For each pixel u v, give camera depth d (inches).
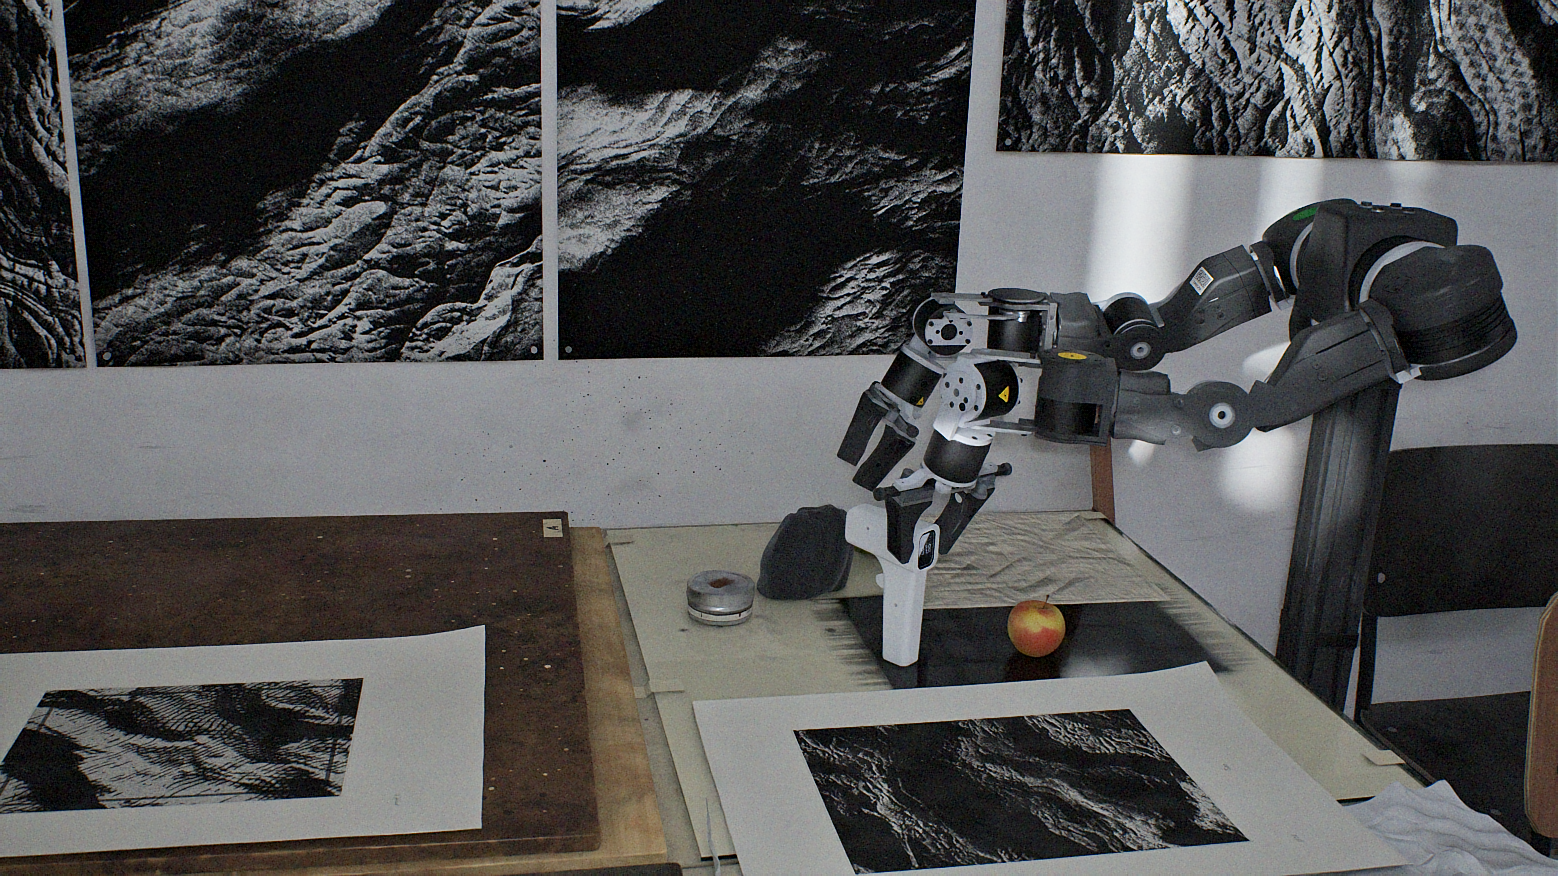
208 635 56.20
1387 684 88.72
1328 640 60.27
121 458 68.83
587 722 50.76
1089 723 55.05
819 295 73.34
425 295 69.26
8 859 41.54
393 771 47.01
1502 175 79.71
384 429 71.05
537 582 62.45
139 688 51.73
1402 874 45.97
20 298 65.49
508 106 67.55
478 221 68.77
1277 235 61.88
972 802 49.25
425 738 49.16
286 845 42.84
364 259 68.22
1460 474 82.38
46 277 65.47
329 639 56.30
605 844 44.62
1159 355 63.55
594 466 73.87
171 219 65.86
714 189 70.67
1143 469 80.57
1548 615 61.87
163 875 42.13
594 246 70.30
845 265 73.19
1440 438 84.08
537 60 67.23
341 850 42.82
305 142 66.11
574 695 52.66
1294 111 75.58
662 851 44.38
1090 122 73.50
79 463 68.49
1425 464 81.53
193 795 45.17
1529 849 47.30
